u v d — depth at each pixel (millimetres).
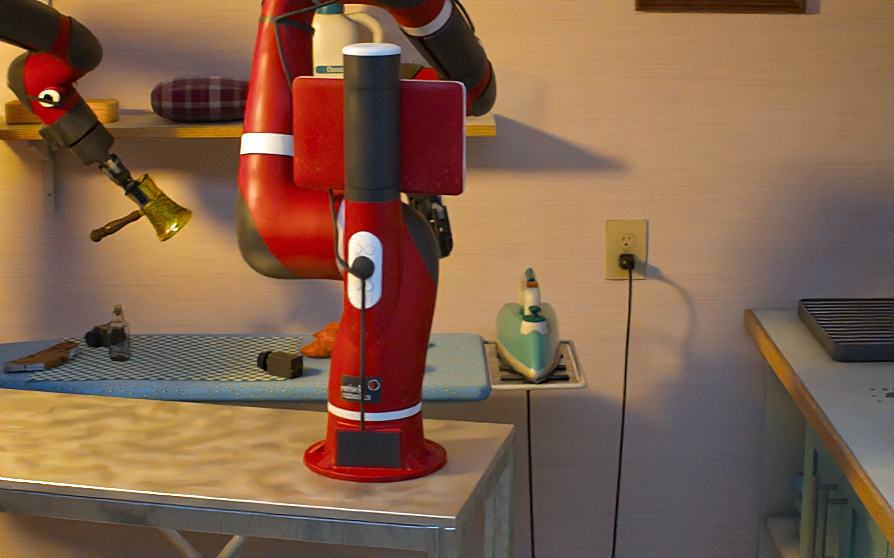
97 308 3807
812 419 3142
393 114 2648
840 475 3061
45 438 2875
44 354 3412
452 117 2657
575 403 3864
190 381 3299
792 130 3747
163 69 3703
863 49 3713
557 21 3693
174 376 3324
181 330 3819
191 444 2853
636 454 3890
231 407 3044
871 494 2718
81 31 3206
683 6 3670
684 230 3788
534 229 3784
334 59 3557
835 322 3570
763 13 3695
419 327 2713
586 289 3812
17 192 3752
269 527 2610
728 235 3792
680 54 3711
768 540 3902
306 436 2895
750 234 3792
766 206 3780
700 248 3797
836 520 3087
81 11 3675
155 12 3678
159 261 3787
